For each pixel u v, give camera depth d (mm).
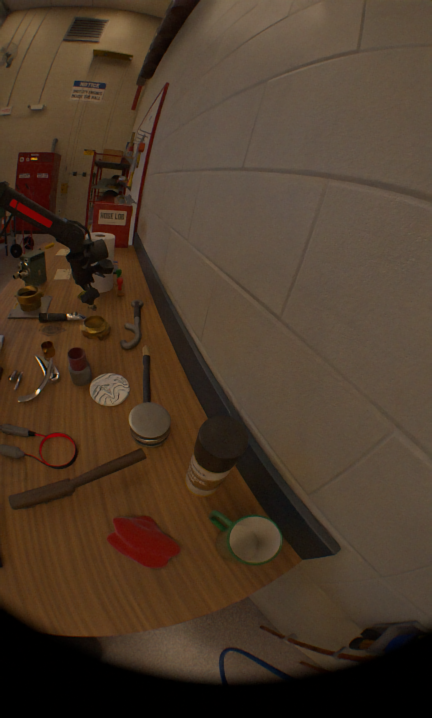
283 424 297
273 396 318
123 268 1104
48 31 1429
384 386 179
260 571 176
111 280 864
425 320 149
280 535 193
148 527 210
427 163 131
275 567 184
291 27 216
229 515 273
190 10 751
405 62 106
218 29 474
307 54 210
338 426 219
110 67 3000
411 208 153
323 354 245
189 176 607
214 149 471
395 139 151
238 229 391
